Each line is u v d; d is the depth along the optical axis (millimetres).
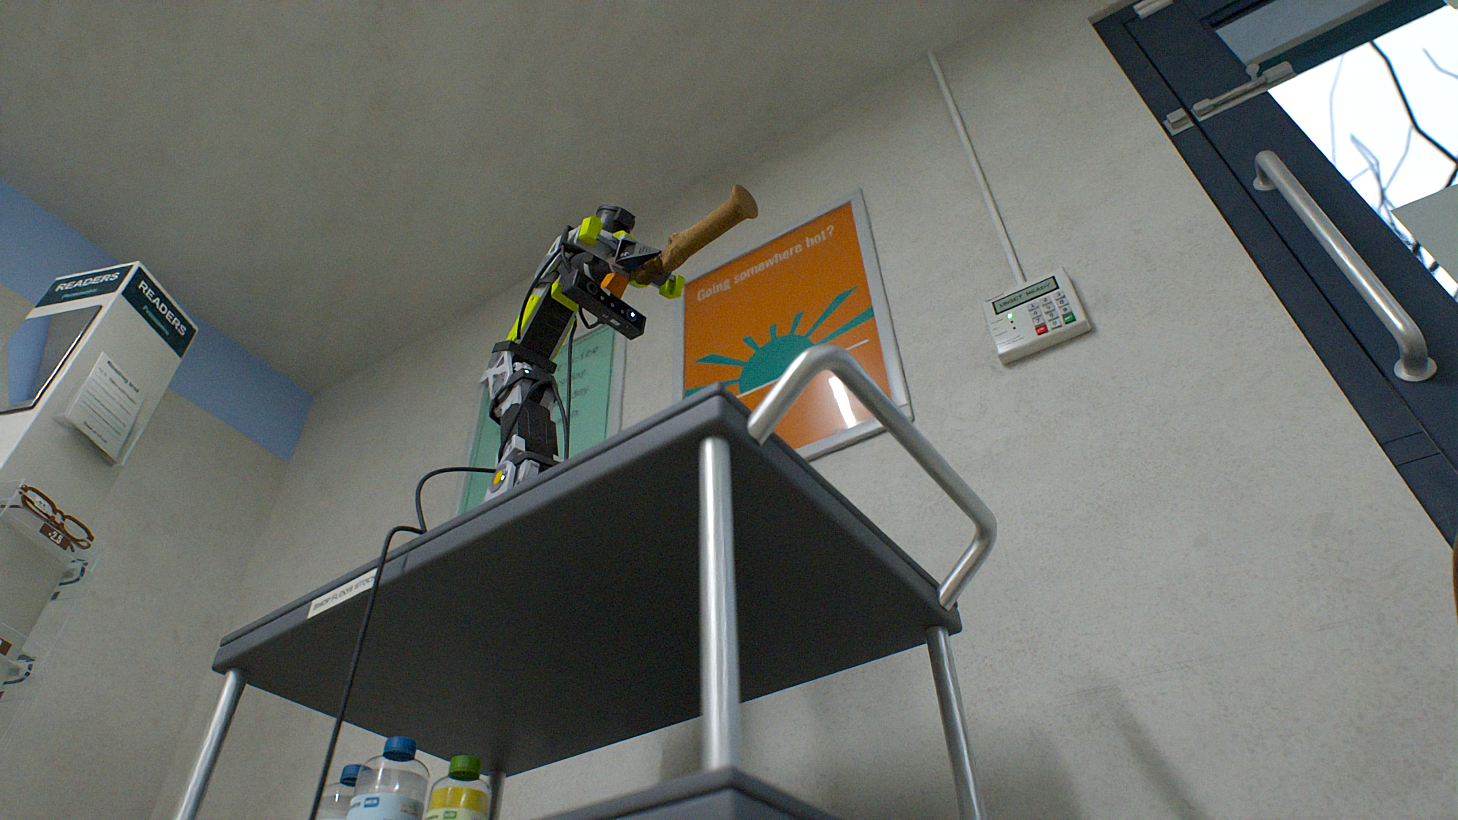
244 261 2455
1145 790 966
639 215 2360
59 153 2204
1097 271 1417
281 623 997
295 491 2534
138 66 2042
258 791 1823
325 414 2728
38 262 2255
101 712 1981
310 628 973
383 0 1938
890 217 1782
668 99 2118
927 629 988
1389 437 1057
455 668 1045
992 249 1574
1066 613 1126
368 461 2396
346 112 2132
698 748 1308
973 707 1122
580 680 1071
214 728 991
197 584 2282
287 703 1948
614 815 568
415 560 894
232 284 2514
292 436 2721
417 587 912
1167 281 1333
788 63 2056
